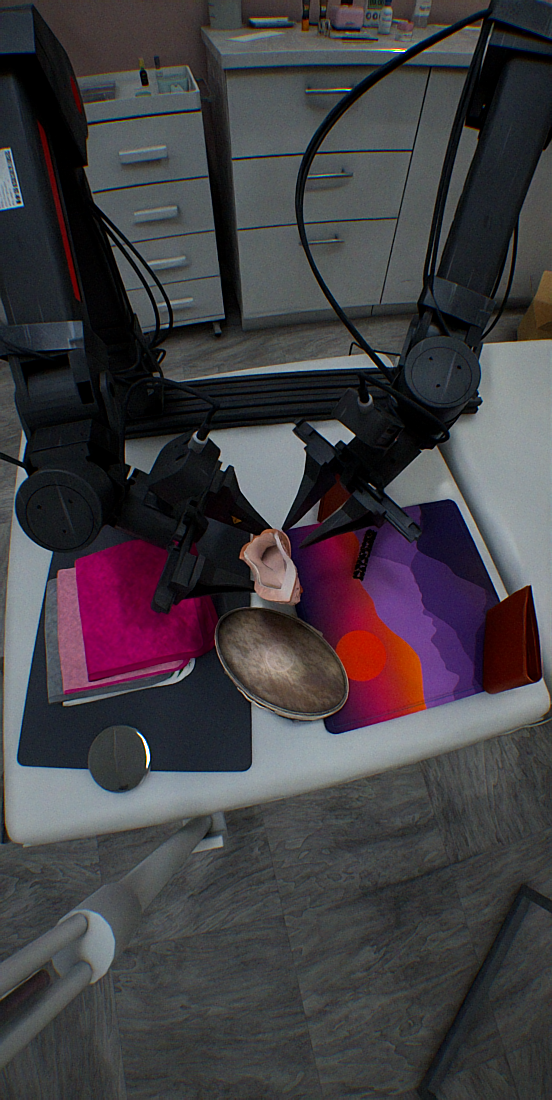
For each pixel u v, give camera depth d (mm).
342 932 822
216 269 1383
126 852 887
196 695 460
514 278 1600
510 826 914
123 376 509
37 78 222
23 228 236
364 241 1359
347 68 906
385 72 253
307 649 419
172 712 451
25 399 275
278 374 642
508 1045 720
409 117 1029
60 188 257
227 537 546
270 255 1344
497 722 453
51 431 287
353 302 1589
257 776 426
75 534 272
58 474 252
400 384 326
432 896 852
